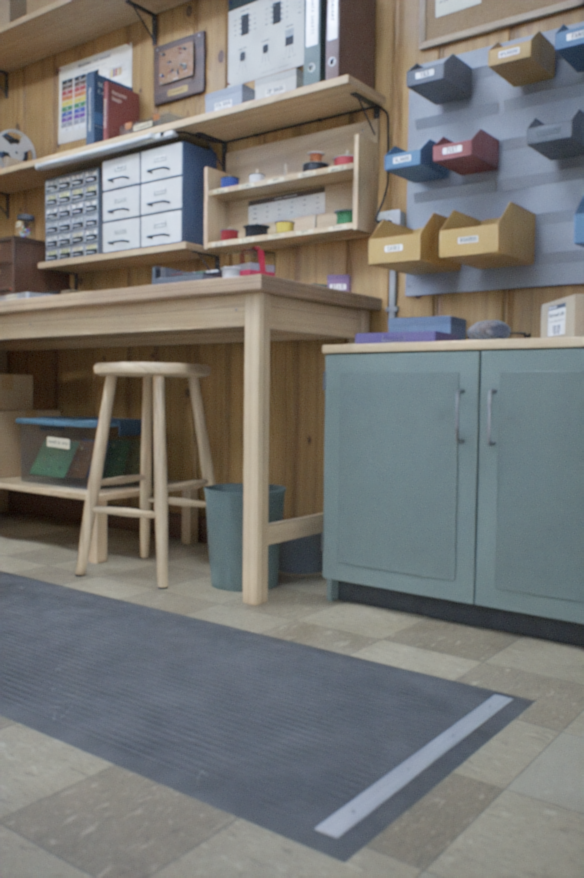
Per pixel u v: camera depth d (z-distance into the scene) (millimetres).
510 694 1397
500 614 1772
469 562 1757
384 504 1877
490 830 959
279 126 2487
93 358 3101
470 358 1737
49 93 3196
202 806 1007
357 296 2210
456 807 1012
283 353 2545
